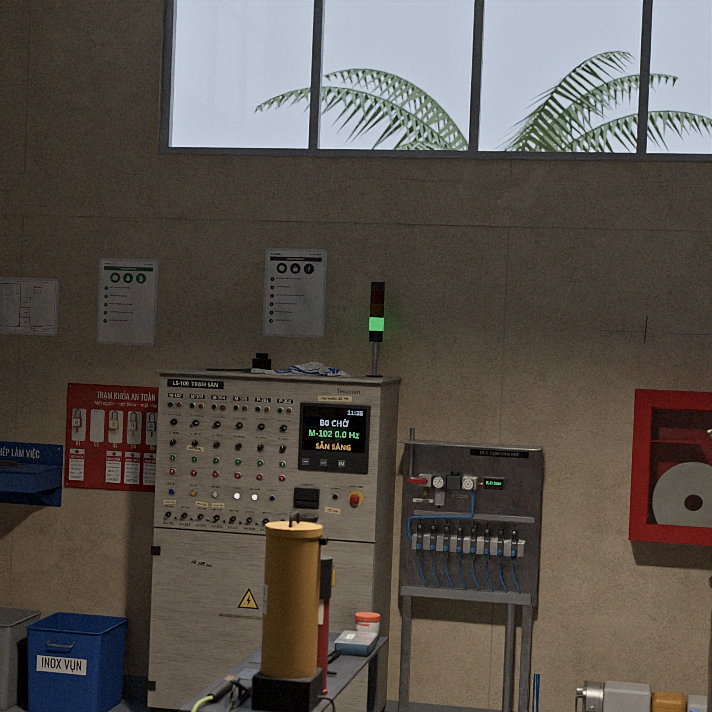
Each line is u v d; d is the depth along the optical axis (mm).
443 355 6503
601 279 6351
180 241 6760
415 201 6516
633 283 6322
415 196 6516
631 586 6338
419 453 6440
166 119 6805
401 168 6534
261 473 6232
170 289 6773
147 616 6815
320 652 3963
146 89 6787
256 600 6242
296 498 6180
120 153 6818
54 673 6495
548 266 6399
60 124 6880
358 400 6138
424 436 6525
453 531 6411
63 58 6873
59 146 6883
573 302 6378
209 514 6284
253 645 6247
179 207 6753
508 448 6205
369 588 6136
